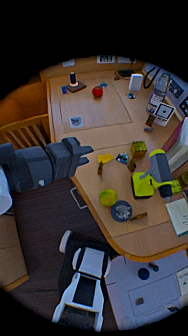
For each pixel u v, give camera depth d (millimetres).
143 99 716
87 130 618
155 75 622
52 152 250
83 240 1015
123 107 682
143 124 650
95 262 585
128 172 561
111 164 568
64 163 276
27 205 1259
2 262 767
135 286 761
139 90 744
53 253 1143
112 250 988
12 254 916
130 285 762
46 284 1056
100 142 600
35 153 226
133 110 679
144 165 576
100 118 646
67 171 310
